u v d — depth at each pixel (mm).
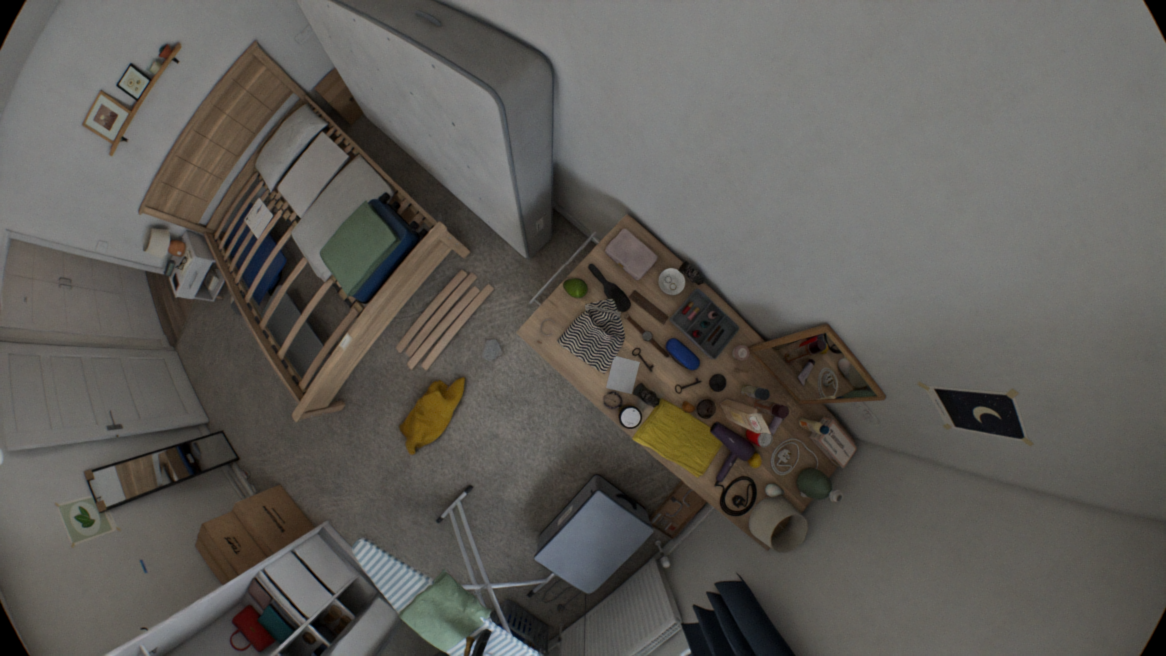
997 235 305
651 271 1391
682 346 1334
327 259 1563
